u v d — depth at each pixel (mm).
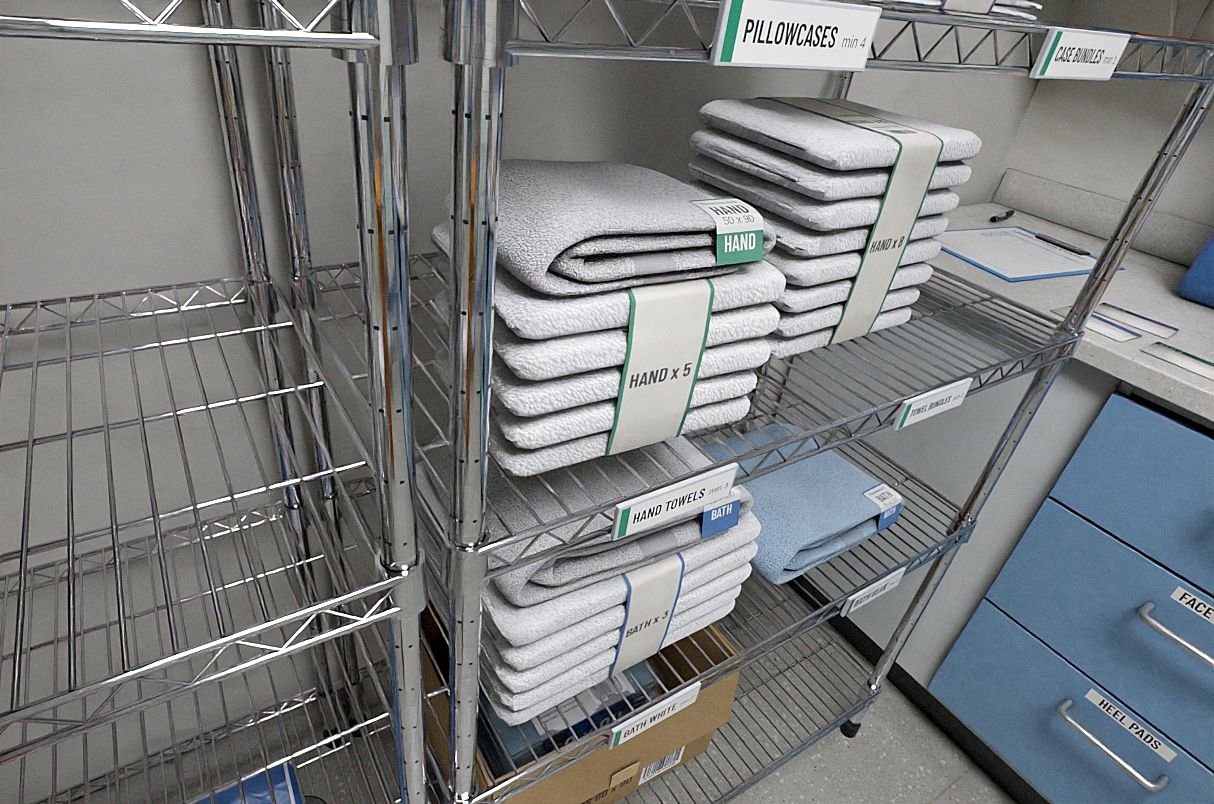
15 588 855
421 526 817
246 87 714
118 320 727
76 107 648
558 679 701
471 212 338
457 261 354
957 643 1277
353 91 287
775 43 369
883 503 1004
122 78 655
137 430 836
